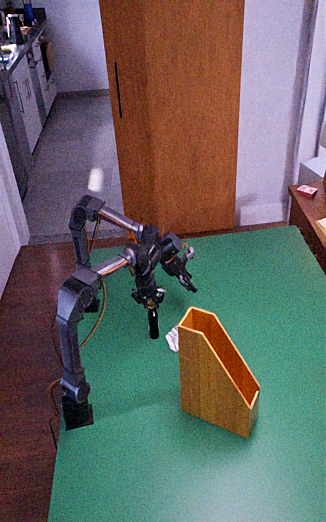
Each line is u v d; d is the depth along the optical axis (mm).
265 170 3874
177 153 3684
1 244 3626
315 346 1687
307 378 1575
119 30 3221
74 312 1285
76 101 7257
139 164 3712
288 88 3548
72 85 7280
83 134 6162
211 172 3786
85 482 1338
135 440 1432
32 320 3313
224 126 3597
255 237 2283
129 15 3181
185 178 3799
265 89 3538
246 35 3343
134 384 1606
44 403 2722
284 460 1348
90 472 1361
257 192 3975
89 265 1857
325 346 1683
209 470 1338
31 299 3503
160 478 1329
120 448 1414
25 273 3775
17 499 2282
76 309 1283
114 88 3406
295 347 1689
